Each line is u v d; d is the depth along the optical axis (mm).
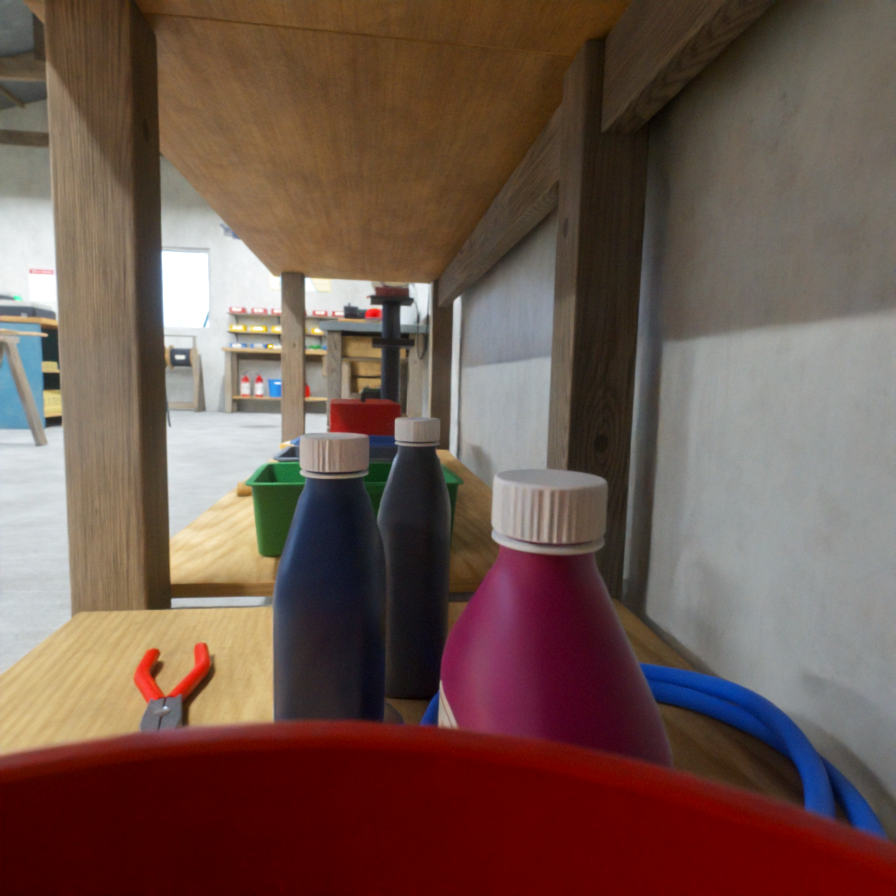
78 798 82
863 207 408
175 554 832
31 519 1876
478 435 1825
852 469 415
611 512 692
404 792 88
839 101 430
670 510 664
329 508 307
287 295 2077
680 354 646
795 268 473
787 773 389
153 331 643
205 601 1228
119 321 599
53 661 515
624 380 677
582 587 184
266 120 854
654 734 166
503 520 189
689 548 624
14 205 7448
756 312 520
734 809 76
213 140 931
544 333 1149
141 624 595
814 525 450
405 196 1189
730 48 562
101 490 615
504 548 194
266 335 8021
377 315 3311
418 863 87
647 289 724
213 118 852
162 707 425
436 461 483
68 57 567
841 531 424
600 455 683
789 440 477
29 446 3716
